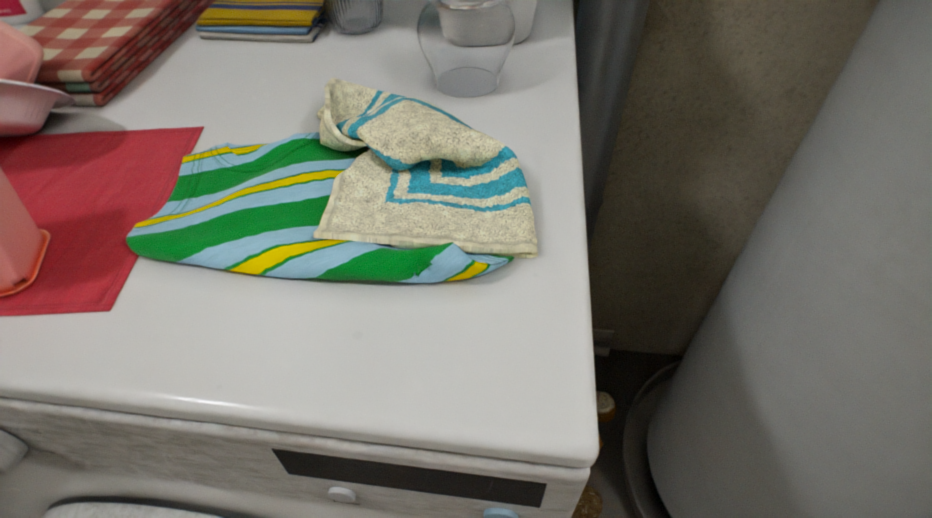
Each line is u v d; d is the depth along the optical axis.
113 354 0.332
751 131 0.939
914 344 0.532
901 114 0.489
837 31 0.799
